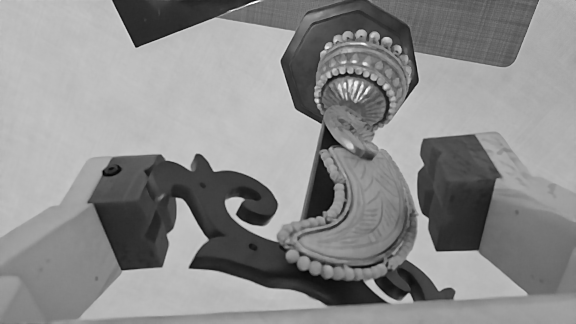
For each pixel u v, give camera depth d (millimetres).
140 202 80
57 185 529
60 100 480
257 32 443
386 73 119
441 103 472
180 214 544
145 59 458
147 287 599
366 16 174
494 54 445
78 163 515
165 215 95
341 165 99
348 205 88
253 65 458
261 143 498
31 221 75
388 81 120
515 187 75
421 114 478
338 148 104
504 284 582
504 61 448
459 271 574
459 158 83
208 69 461
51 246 73
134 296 607
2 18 442
